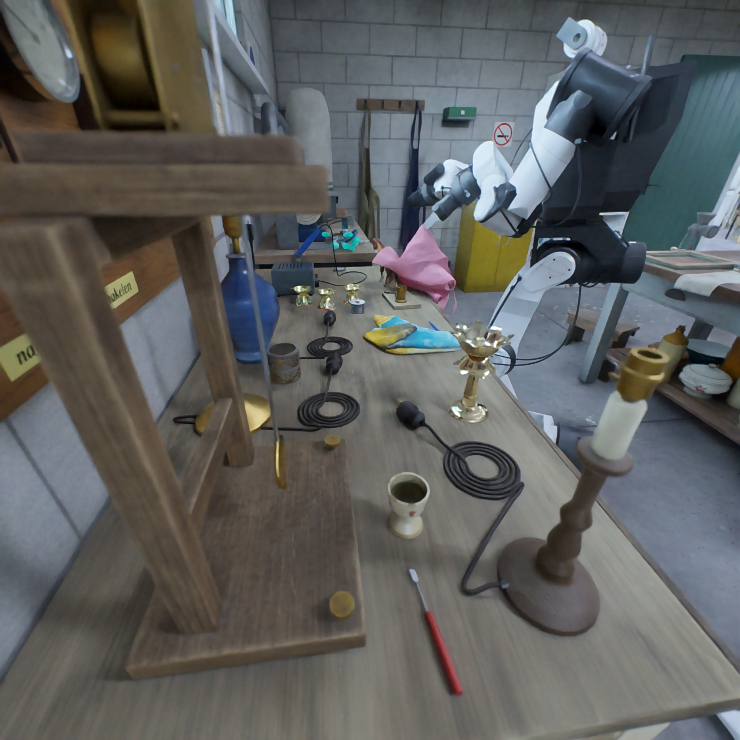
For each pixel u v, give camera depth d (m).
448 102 3.256
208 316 0.374
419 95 3.203
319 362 0.810
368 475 0.517
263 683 0.309
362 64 3.046
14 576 0.329
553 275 1.014
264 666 0.320
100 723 0.287
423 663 0.322
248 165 0.167
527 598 0.356
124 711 0.293
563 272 1.001
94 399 0.186
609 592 0.377
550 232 0.991
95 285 0.172
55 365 0.174
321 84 3.080
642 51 3.243
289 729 0.284
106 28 0.170
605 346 2.122
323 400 0.665
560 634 0.340
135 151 0.160
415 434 0.596
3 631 0.315
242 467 0.480
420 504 0.397
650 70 0.756
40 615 0.358
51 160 0.158
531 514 0.460
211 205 0.173
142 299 0.546
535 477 0.515
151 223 0.233
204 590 0.287
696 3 3.118
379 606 0.364
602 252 0.963
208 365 0.402
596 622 0.352
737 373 1.713
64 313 0.162
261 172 0.168
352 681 0.311
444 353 0.852
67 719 0.289
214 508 0.423
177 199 0.170
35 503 0.357
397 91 3.169
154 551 0.250
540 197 0.815
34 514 0.355
